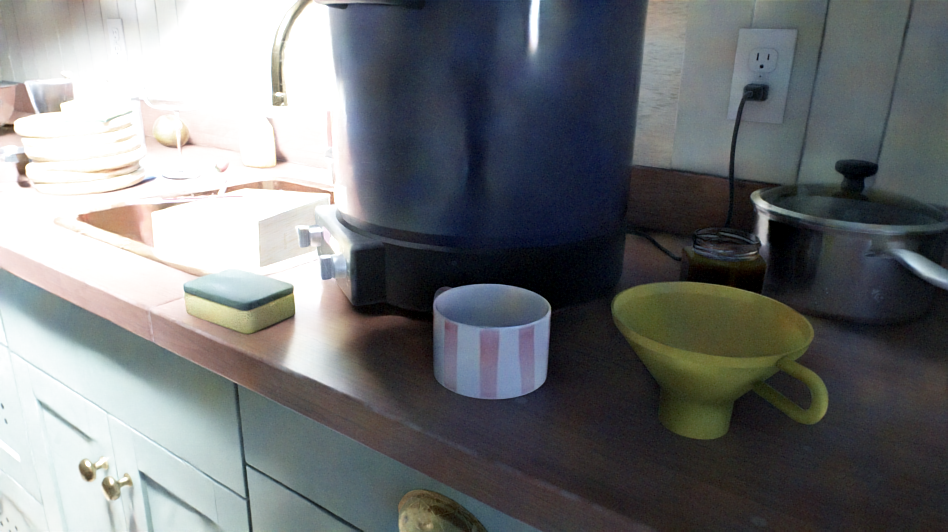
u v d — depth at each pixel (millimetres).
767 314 517
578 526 432
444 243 639
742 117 898
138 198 1123
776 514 416
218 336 637
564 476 447
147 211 1113
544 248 646
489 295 609
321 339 635
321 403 561
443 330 539
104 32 1772
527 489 449
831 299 693
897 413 531
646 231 1004
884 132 824
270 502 719
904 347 644
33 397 1067
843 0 804
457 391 545
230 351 623
